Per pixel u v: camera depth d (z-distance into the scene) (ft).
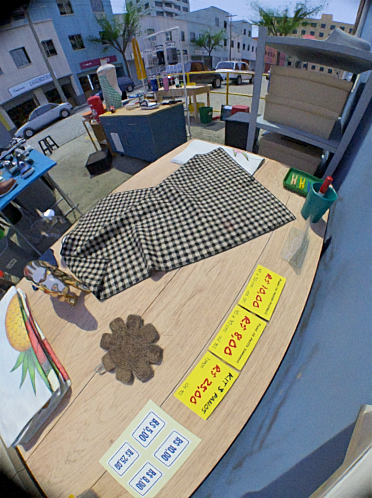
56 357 0.795
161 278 1.138
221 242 1.277
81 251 1.232
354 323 0.526
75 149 9.648
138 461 0.497
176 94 8.733
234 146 7.058
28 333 0.777
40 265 0.813
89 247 1.248
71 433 0.543
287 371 0.811
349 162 1.535
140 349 0.852
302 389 0.573
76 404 0.652
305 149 2.226
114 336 0.867
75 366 0.788
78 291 1.090
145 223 1.427
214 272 1.147
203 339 0.907
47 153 10.783
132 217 1.421
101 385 0.738
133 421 0.630
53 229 4.925
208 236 1.313
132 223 1.420
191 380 0.754
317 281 1.191
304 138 1.817
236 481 0.395
